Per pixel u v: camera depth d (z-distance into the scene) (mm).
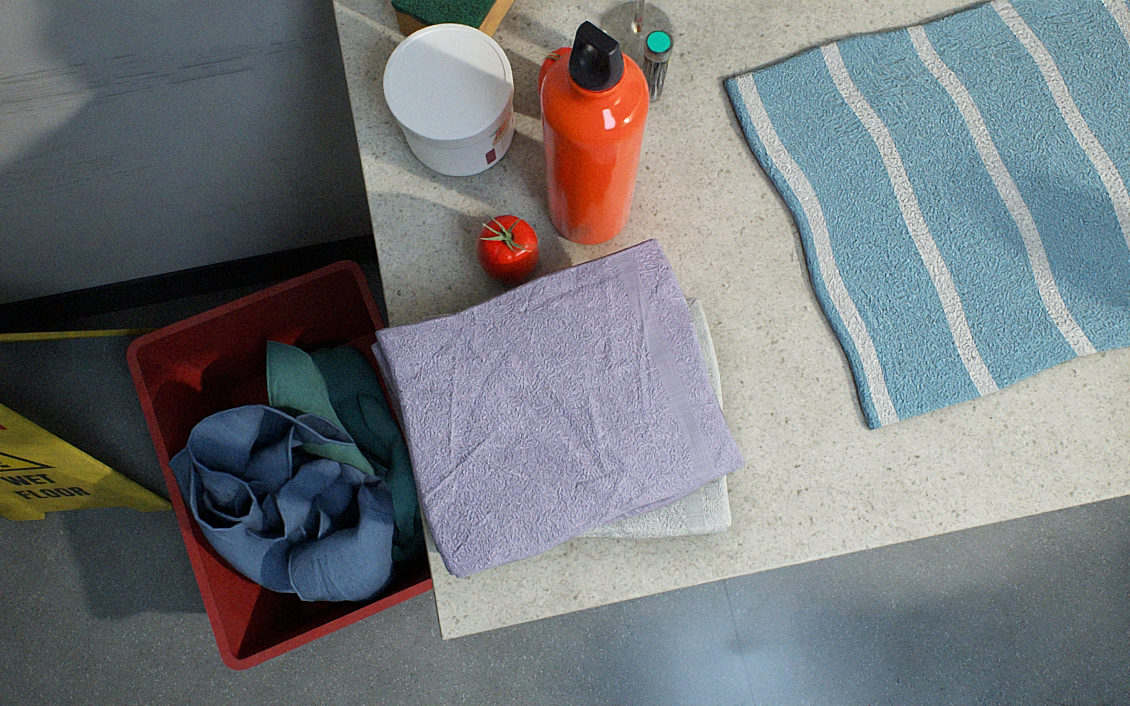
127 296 1643
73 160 1156
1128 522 1577
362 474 1313
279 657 1528
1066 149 764
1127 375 722
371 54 791
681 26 797
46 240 1364
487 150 729
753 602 1546
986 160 762
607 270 652
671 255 747
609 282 648
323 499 1346
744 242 750
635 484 612
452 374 625
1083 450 708
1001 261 741
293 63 1046
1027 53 785
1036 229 747
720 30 796
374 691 1515
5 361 1649
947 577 1556
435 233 752
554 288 647
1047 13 793
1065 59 784
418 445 614
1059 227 748
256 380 1638
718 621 1539
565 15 800
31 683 1520
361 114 778
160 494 1592
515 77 786
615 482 611
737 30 796
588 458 613
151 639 1536
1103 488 701
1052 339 724
